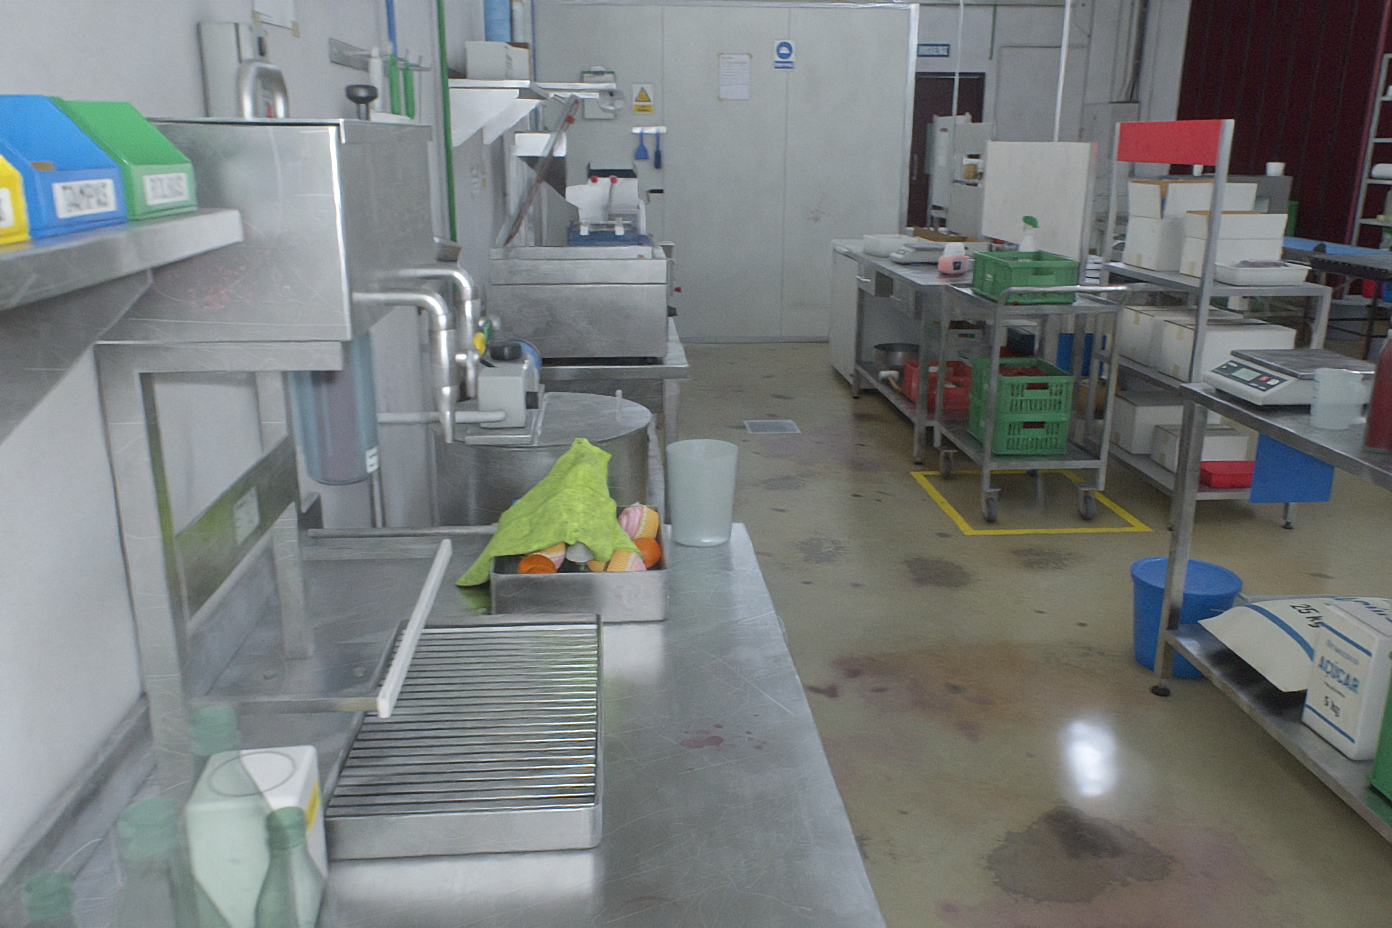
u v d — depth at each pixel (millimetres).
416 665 1324
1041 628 3541
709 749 1201
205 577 1025
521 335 3189
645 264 3160
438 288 3233
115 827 1063
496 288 3147
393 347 2551
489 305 3607
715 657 1413
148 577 939
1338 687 2457
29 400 786
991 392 4341
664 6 7737
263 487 1198
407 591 1613
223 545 1073
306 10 1862
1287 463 3040
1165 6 13814
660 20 7760
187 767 991
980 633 3503
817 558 4119
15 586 930
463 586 1632
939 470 5219
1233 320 4577
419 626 1149
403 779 1085
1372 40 10278
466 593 1607
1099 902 2274
